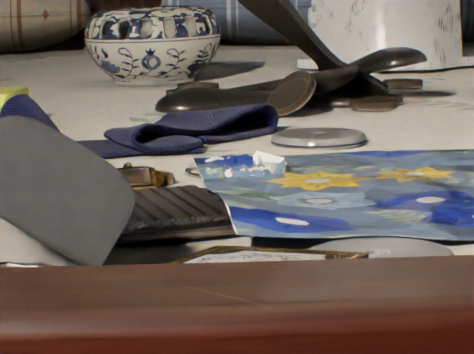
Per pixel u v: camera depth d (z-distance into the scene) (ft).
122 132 2.680
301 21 3.321
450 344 0.763
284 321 0.758
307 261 0.870
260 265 0.861
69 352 0.750
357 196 2.118
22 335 0.749
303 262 0.867
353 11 4.349
